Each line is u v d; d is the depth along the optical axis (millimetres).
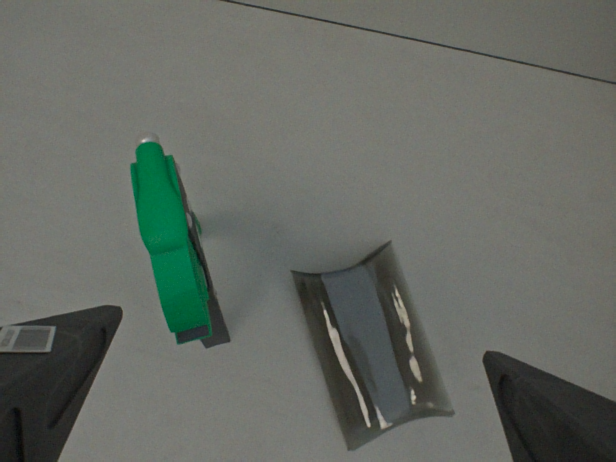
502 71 422
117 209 353
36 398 73
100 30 389
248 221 362
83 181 356
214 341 319
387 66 410
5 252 337
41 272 336
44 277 335
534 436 91
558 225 390
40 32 382
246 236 359
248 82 391
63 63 378
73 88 373
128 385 324
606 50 395
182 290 176
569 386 97
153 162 189
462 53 422
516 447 95
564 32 383
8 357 74
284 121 386
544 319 368
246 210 364
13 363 73
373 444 331
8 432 67
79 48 383
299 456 324
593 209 397
